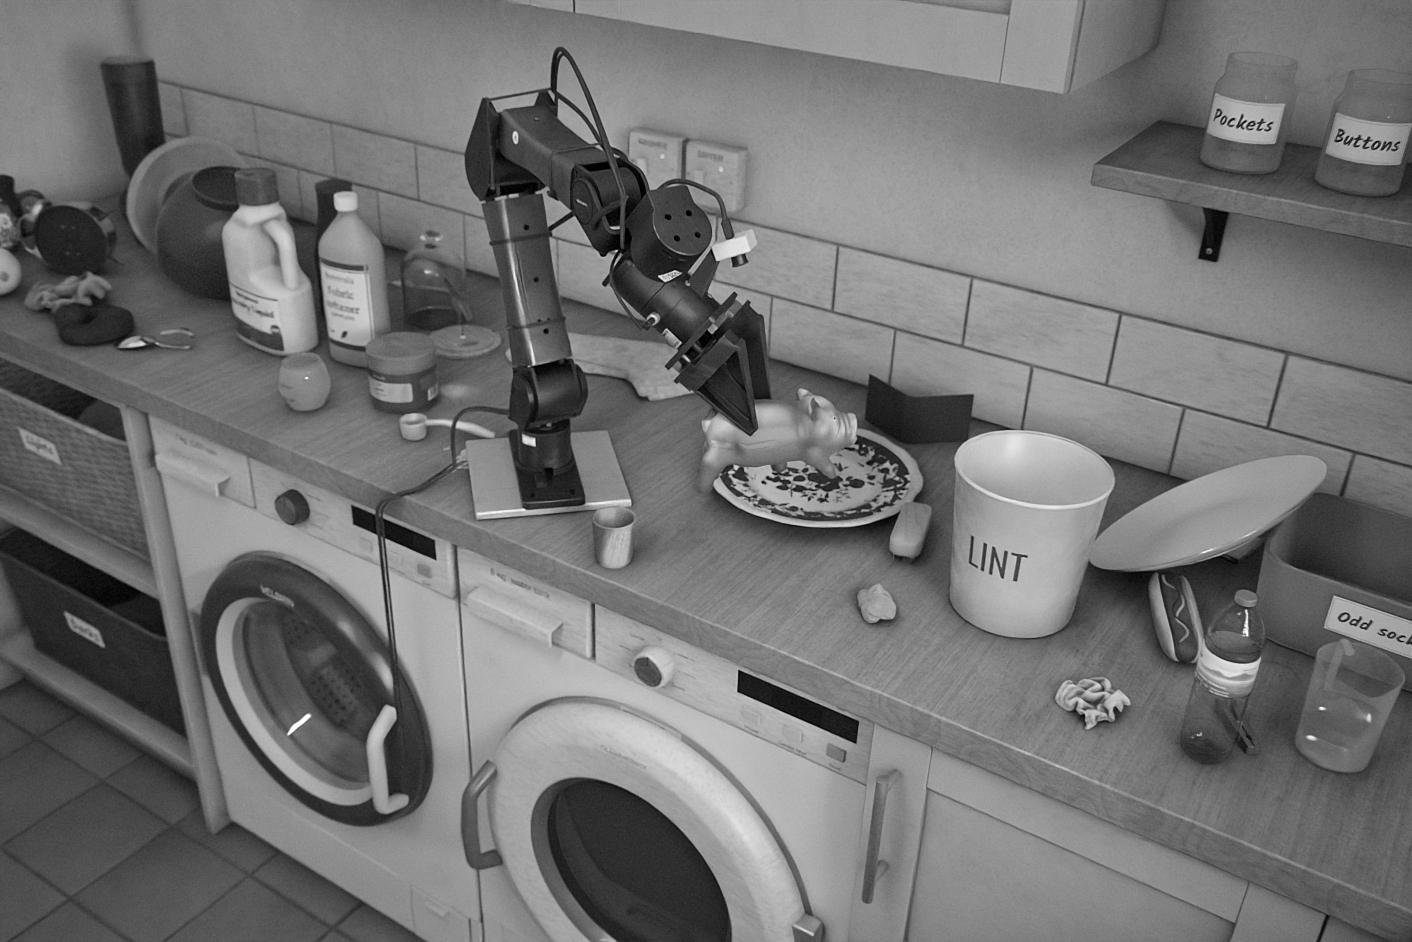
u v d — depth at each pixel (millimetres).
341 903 2183
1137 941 1270
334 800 2002
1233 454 1633
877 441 1706
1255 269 1540
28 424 2166
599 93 1958
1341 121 1278
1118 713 1275
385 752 1858
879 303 1826
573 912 1772
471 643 1714
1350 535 1464
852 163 1774
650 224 1208
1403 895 1083
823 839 1493
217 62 2402
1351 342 1513
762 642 1356
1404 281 1457
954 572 1397
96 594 2652
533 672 1666
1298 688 1318
